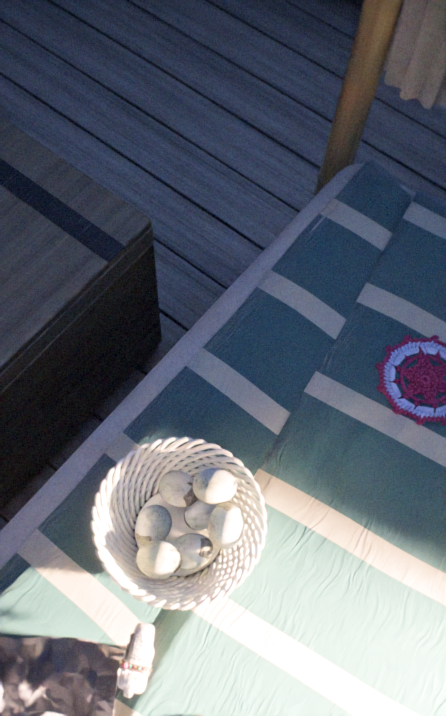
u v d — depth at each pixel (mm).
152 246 1151
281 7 1905
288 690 729
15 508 1375
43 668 732
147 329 1371
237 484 761
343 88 981
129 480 768
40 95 1779
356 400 853
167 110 1763
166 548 720
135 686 679
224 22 1882
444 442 834
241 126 1745
